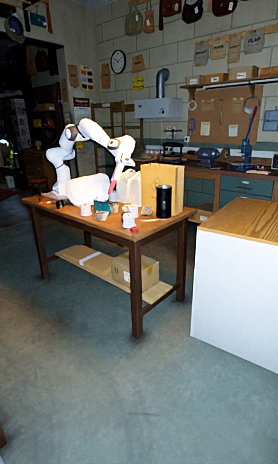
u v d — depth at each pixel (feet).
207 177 9.391
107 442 3.944
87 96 13.570
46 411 4.382
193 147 11.370
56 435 4.042
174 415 4.294
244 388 4.714
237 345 5.275
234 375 4.958
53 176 17.683
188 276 8.171
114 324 6.258
